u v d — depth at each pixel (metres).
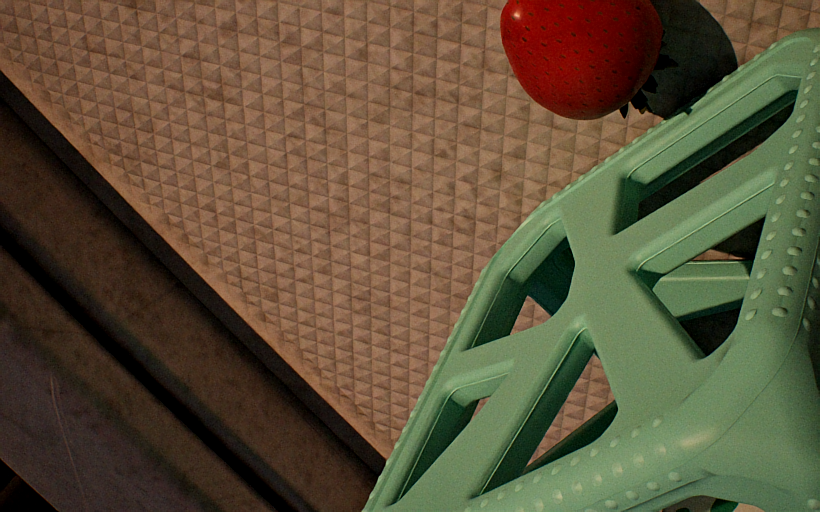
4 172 0.290
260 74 0.261
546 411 0.193
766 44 0.216
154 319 0.304
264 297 0.304
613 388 0.171
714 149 0.224
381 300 0.290
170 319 0.307
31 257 0.291
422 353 0.296
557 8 0.201
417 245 0.276
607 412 0.250
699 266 0.247
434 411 0.220
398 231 0.275
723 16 0.216
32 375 0.283
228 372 0.313
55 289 0.294
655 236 0.196
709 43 0.220
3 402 0.295
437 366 0.231
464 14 0.235
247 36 0.256
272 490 0.314
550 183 0.252
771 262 0.159
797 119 0.182
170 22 0.261
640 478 0.154
